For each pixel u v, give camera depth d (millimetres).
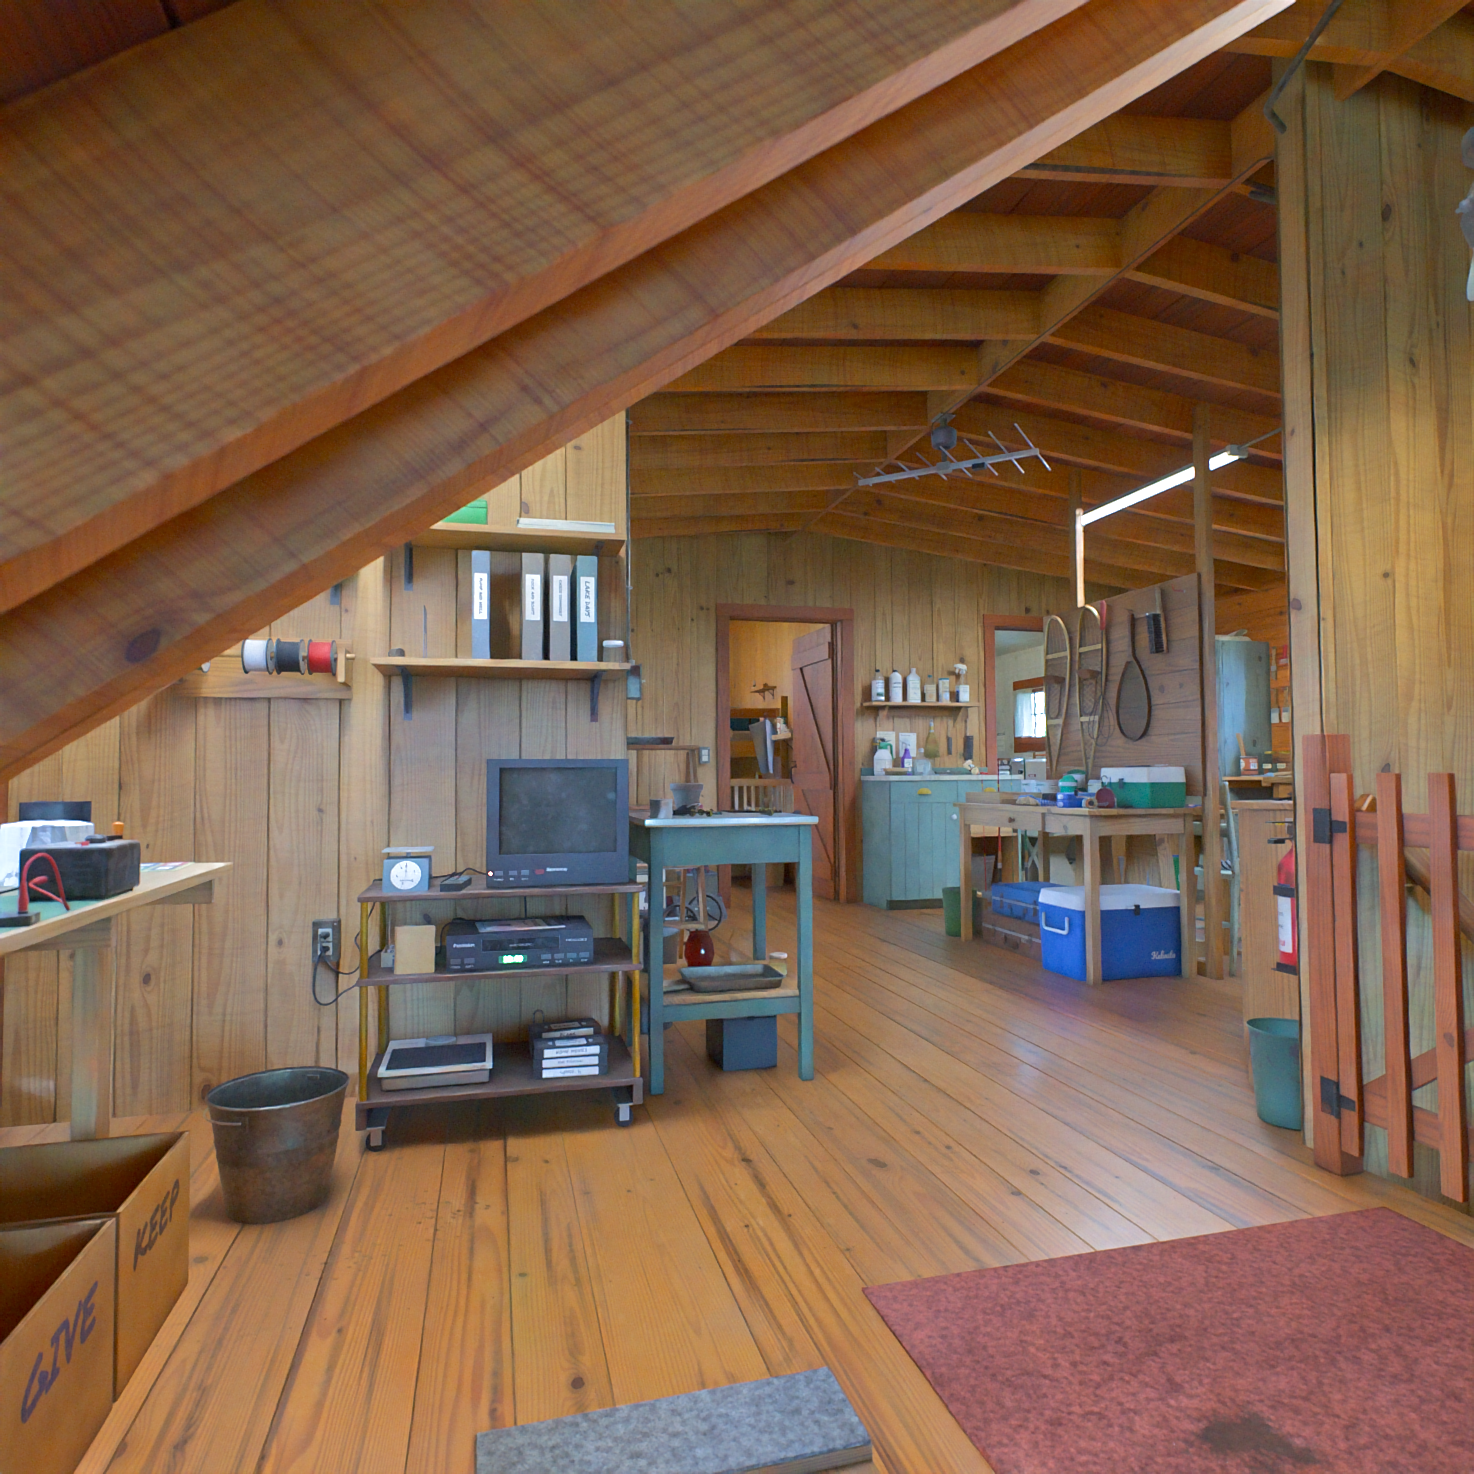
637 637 6276
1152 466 4700
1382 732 2238
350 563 684
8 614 579
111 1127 2416
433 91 440
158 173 409
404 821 2696
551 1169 2139
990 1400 1330
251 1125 1858
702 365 3633
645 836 2763
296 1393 1364
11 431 391
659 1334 1502
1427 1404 1316
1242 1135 2313
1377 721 2236
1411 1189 2210
